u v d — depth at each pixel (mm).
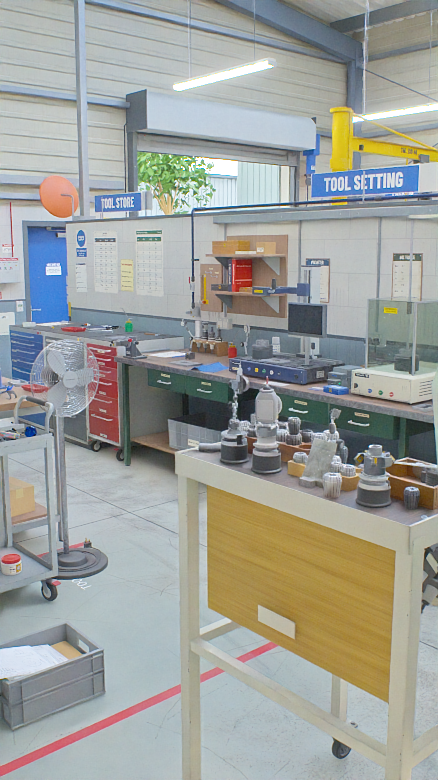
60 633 3158
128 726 2794
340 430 5343
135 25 9774
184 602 2033
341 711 2551
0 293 8978
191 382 5357
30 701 2781
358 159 12567
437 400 996
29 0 8795
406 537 1441
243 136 10591
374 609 1576
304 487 1682
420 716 2846
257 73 11217
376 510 1532
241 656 3283
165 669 3182
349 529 1548
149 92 9589
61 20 9080
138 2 9734
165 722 2819
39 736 2732
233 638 3439
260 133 10791
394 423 4084
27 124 8994
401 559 1468
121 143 9855
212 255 5780
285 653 3308
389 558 1531
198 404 6515
